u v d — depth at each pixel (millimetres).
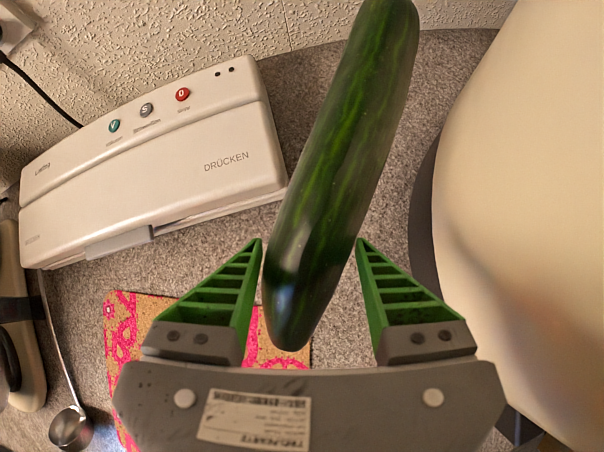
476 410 56
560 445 709
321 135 118
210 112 263
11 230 319
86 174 265
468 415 55
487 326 125
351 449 52
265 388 67
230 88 261
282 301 125
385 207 306
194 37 276
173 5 220
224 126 255
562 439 77
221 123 256
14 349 284
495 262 109
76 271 330
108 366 303
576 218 58
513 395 117
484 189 116
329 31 323
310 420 59
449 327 85
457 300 159
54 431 248
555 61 58
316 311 132
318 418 59
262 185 250
